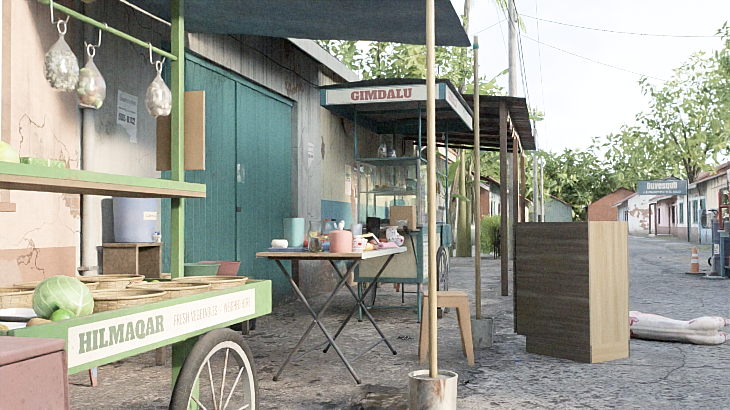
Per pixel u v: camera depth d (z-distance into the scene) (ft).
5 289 7.327
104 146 15.522
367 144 37.649
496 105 29.203
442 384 10.311
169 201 18.592
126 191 7.258
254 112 23.974
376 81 20.944
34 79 13.444
